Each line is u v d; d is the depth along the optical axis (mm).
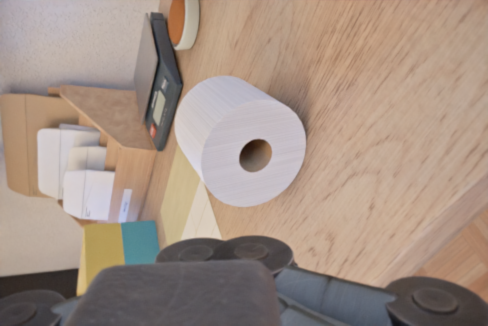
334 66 283
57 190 956
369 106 251
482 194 198
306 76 315
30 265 1294
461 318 62
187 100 335
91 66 855
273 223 358
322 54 296
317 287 73
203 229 523
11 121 855
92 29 799
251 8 406
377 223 243
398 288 71
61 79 858
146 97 699
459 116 195
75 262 1351
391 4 236
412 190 220
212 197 497
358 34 261
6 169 951
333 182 282
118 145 763
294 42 331
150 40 676
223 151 288
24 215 1123
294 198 328
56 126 875
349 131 268
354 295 70
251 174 303
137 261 710
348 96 269
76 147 830
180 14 549
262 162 311
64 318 70
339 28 279
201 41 545
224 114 280
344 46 274
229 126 283
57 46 804
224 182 297
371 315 67
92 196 873
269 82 369
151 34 681
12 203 1077
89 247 704
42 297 75
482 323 61
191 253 86
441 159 204
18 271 1300
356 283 72
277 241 89
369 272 249
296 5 329
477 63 187
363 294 70
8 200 1065
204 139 282
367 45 253
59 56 820
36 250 1248
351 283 72
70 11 762
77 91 831
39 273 1325
